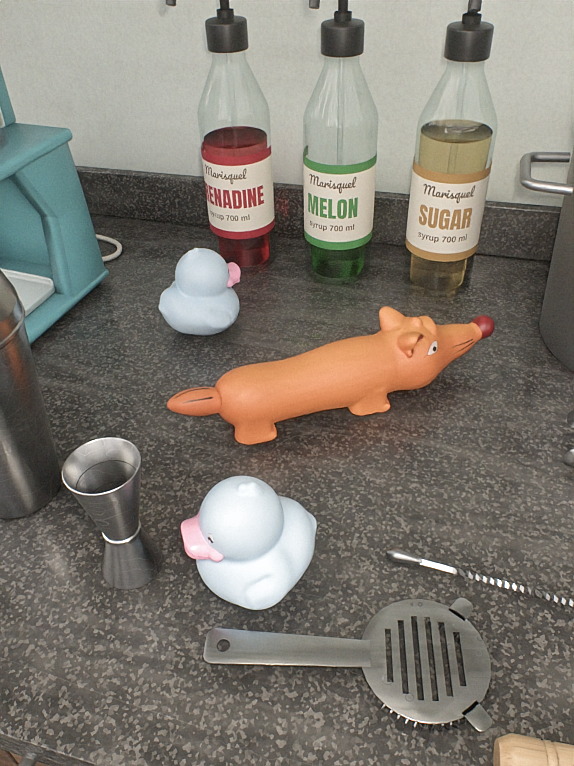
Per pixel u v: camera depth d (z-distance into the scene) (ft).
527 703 1.187
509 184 2.318
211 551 1.259
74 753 1.149
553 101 2.111
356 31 1.840
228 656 1.231
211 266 1.969
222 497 1.248
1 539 1.512
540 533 1.472
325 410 1.813
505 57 2.071
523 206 2.307
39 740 1.168
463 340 1.824
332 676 1.238
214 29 1.925
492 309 2.166
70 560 1.461
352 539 1.477
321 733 1.160
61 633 1.325
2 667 1.275
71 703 1.216
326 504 1.558
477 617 1.320
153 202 2.710
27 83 2.600
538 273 2.330
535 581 1.379
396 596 1.363
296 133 2.419
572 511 1.516
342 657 1.221
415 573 1.404
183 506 1.568
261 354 2.020
